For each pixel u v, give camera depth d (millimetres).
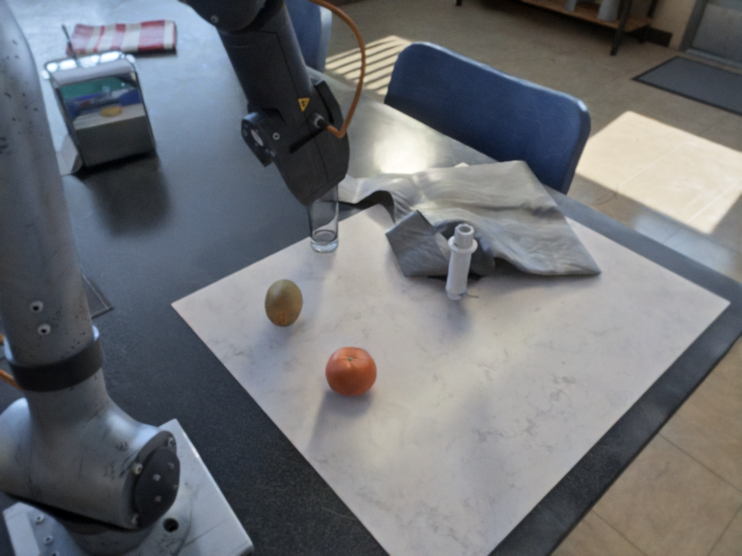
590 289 703
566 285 708
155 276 709
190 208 822
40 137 277
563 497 500
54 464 356
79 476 356
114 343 625
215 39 1345
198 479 495
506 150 1042
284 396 574
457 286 666
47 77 817
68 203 825
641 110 2809
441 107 1123
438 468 517
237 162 921
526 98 989
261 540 467
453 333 643
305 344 627
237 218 805
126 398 571
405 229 733
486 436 543
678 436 1409
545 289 702
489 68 1043
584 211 834
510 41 3517
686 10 3321
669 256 758
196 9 461
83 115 839
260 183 875
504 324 656
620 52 3408
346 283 704
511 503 493
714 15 3271
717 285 716
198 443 534
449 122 1122
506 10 3989
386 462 521
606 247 768
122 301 675
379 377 594
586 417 562
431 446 534
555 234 767
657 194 2237
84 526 387
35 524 435
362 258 741
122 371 596
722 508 1271
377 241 768
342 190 836
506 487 505
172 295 684
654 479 1321
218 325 646
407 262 712
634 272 729
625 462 527
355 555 460
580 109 905
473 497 497
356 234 779
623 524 1239
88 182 868
